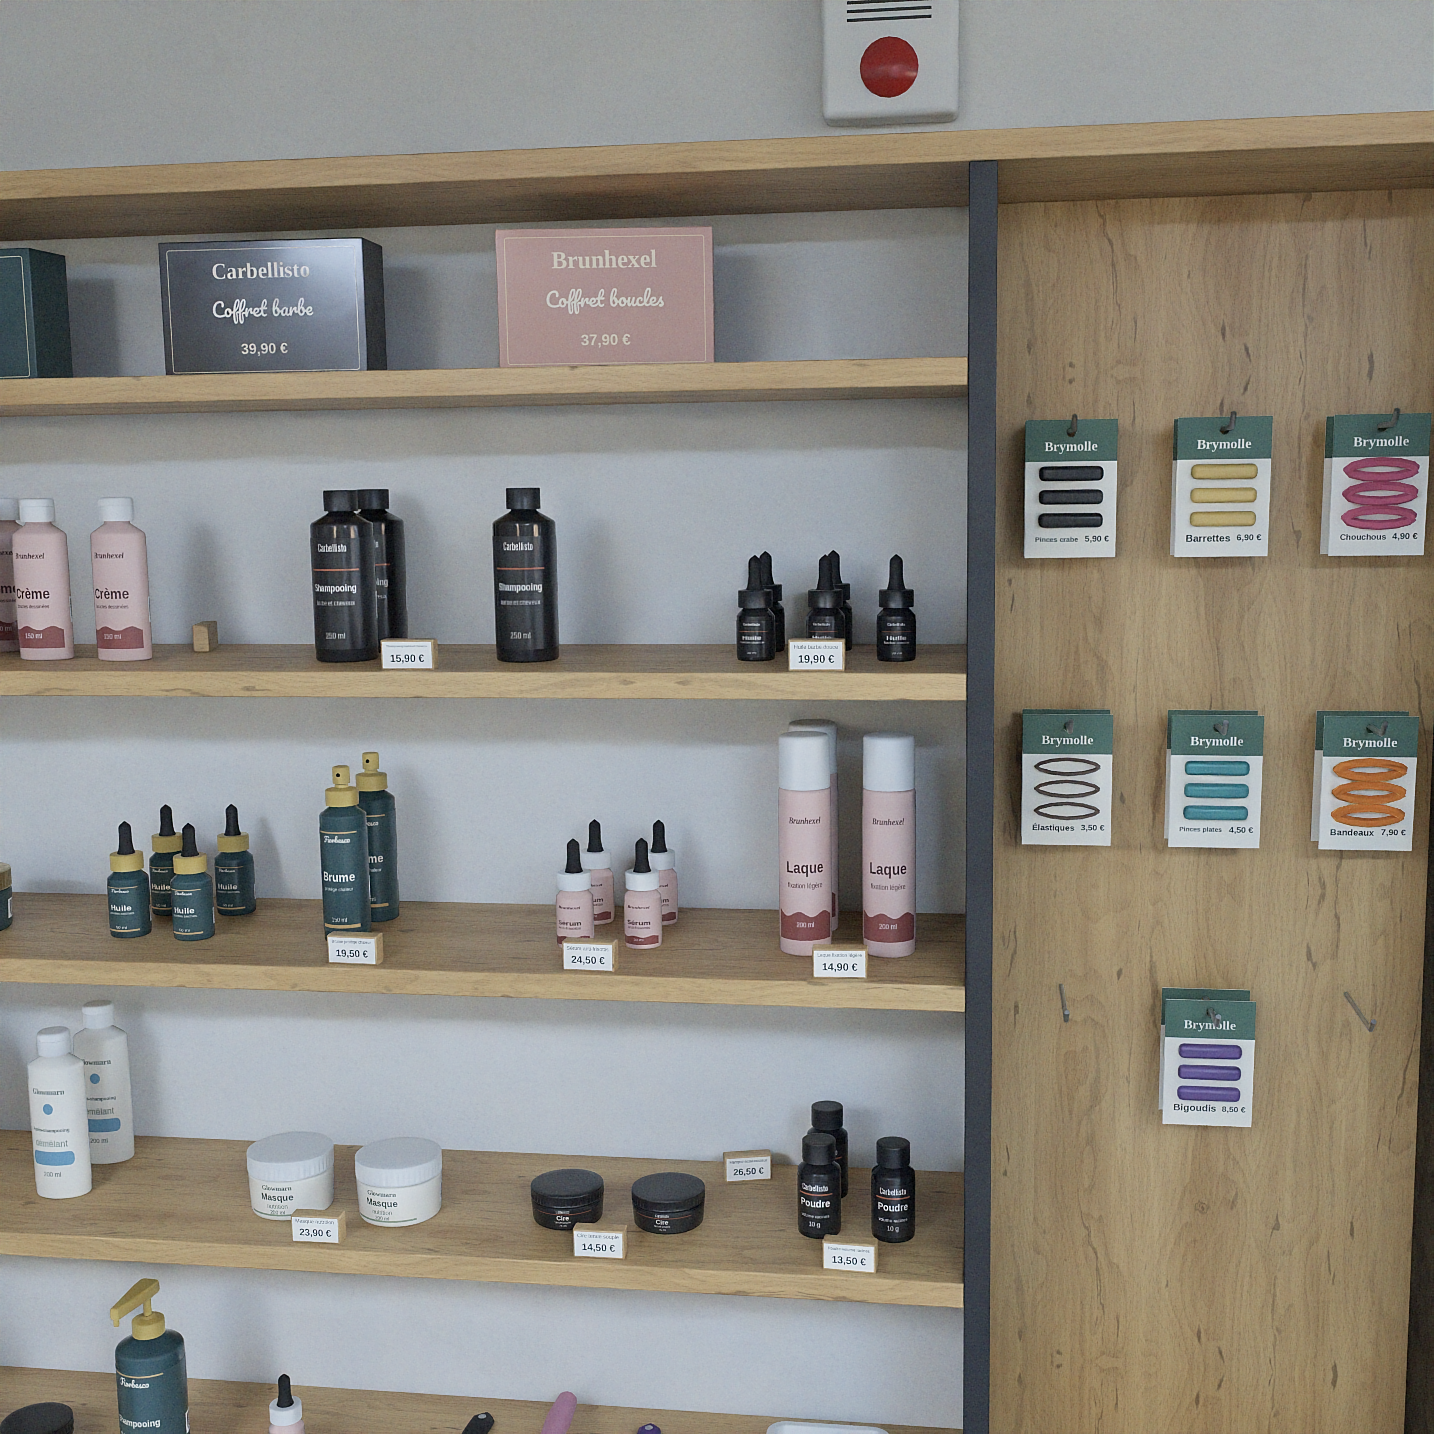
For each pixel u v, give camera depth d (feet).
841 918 5.855
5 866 5.900
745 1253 5.417
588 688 5.110
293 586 6.094
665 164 4.869
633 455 5.855
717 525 5.846
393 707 6.102
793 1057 6.064
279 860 6.244
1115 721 5.691
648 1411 6.292
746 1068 6.095
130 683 5.318
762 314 5.728
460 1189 5.934
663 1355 6.291
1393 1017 5.691
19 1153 6.308
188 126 5.923
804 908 5.375
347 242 5.371
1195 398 5.515
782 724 5.907
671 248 5.244
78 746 6.297
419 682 5.183
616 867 6.063
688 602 5.897
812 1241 5.495
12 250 5.508
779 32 5.597
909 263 5.637
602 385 4.981
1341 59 5.364
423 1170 5.643
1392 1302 5.822
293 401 5.257
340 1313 6.457
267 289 5.415
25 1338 6.668
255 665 5.421
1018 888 5.814
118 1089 6.174
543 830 6.083
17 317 5.536
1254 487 5.319
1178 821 5.500
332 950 5.386
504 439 5.912
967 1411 5.247
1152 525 5.588
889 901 5.336
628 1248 5.464
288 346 5.433
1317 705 5.590
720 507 5.836
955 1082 5.992
